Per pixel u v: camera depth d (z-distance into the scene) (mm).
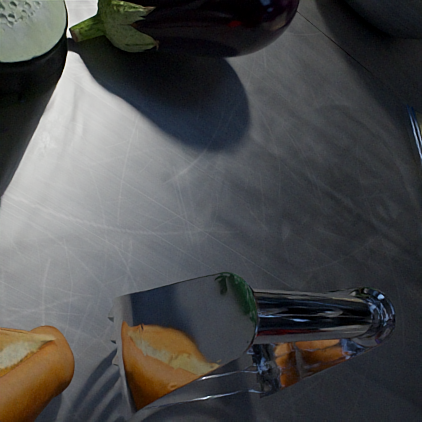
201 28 361
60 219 302
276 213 407
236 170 404
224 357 183
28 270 278
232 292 186
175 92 404
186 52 386
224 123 420
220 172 393
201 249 350
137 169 350
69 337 275
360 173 498
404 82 643
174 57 422
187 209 359
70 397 262
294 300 206
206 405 301
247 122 437
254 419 315
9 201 290
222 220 372
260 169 420
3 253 275
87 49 373
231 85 448
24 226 288
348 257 432
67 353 247
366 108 561
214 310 190
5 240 279
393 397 389
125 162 347
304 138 473
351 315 235
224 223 372
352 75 576
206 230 360
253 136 433
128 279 309
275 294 201
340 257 426
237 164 407
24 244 283
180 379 197
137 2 349
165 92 398
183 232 348
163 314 210
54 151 320
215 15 355
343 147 502
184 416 291
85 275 295
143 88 387
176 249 338
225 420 304
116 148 348
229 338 183
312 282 395
